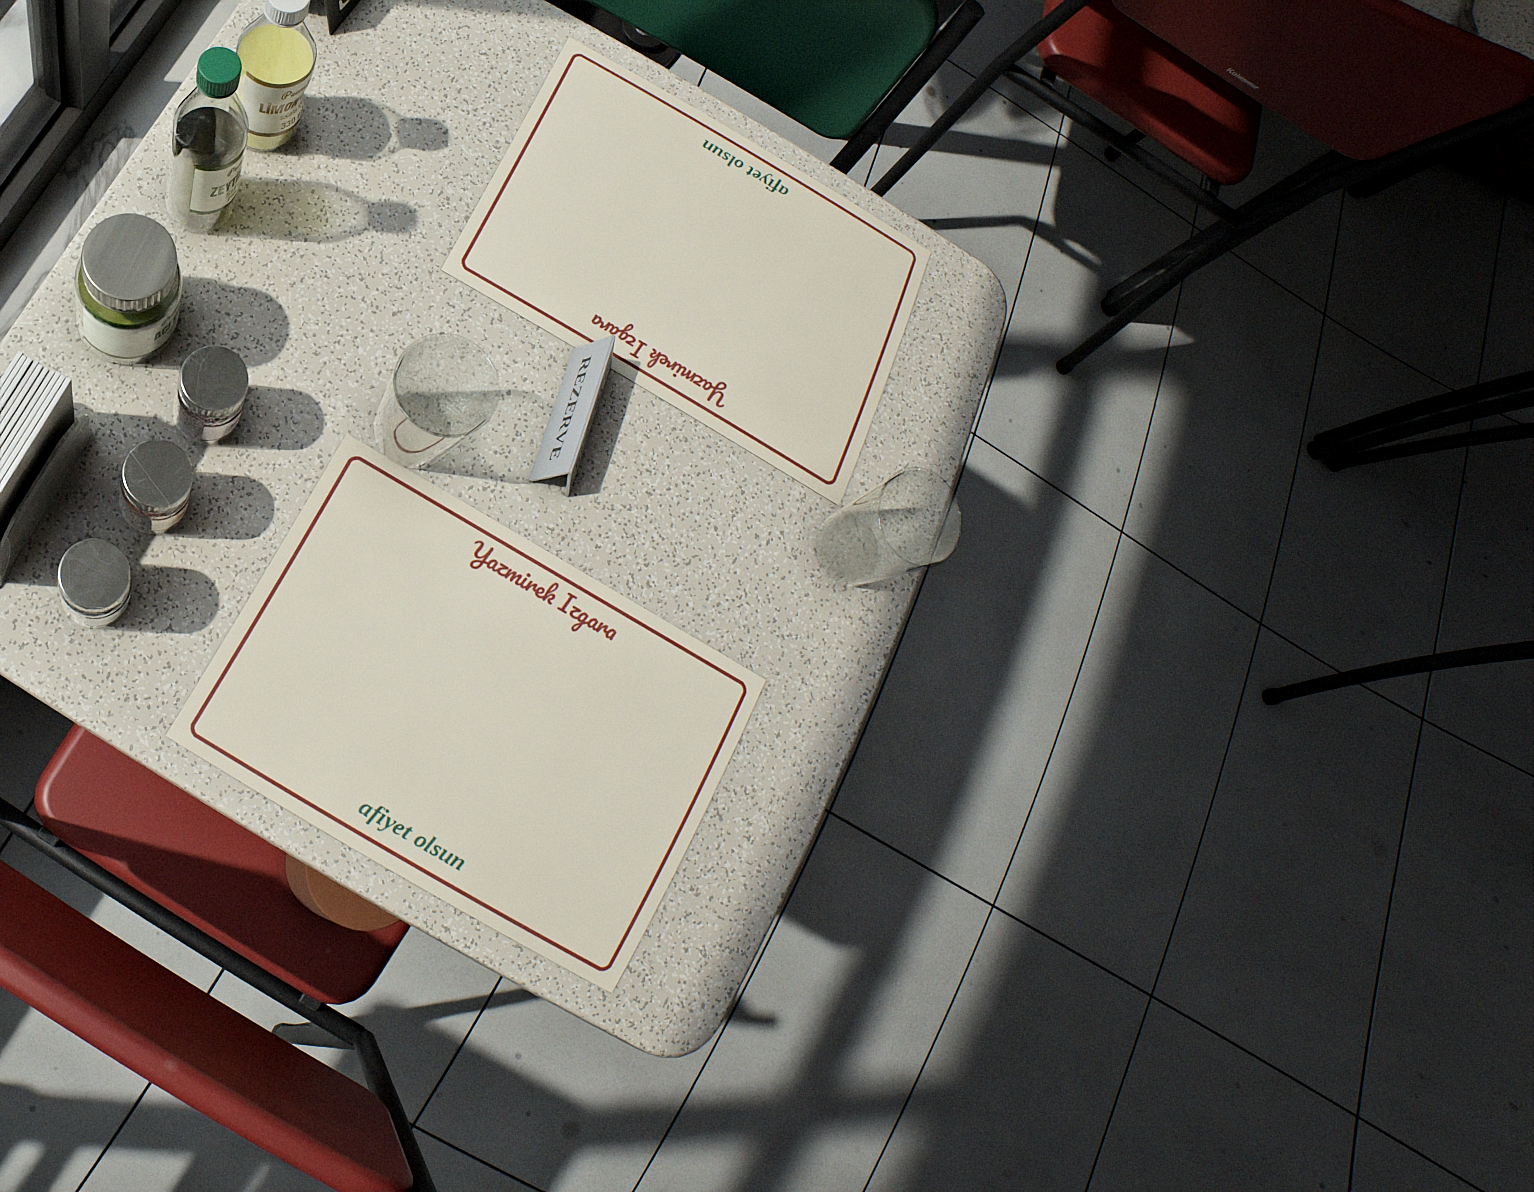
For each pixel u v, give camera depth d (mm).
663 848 847
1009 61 1442
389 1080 962
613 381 970
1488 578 1619
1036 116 1908
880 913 1488
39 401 839
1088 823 1513
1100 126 1432
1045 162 1878
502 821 857
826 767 864
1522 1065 1390
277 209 1020
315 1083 836
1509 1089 1380
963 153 1881
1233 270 1810
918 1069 1410
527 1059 1444
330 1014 1106
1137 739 1551
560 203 1021
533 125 1045
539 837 853
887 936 1477
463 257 1004
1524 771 1519
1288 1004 1413
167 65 1371
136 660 900
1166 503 1674
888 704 1587
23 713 1604
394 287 997
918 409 959
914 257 1005
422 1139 1413
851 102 1128
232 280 999
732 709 880
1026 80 1455
